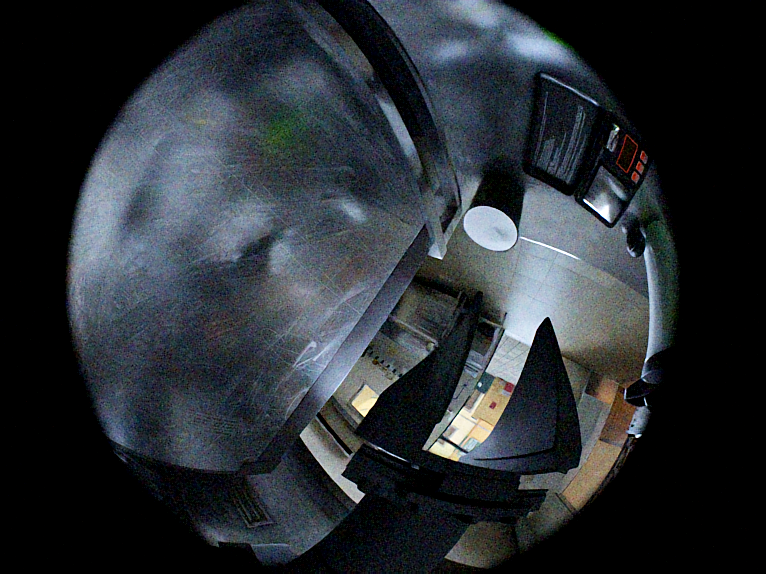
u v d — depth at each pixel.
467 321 0.070
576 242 0.160
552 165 0.117
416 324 2.521
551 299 1.222
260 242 0.164
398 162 0.257
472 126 0.158
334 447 1.895
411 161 0.257
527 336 2.102
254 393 0.204
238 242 0.147
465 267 1.949
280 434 0.266
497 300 2.010
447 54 0.074
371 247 0.283
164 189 0.068
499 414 5.604
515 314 1.933
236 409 0.183
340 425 2.584
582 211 0.119
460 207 0.454
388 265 0.327
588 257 0.151
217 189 0.111
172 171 0.067
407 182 0.288
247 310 0.175
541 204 0.177
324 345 0.280
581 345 1.145
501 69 0.057
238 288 0.160
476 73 0.082
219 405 0.160
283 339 0.222
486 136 0.158
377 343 3.562
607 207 0.070
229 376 0.170
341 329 0.297
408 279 0.393
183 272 0.109
